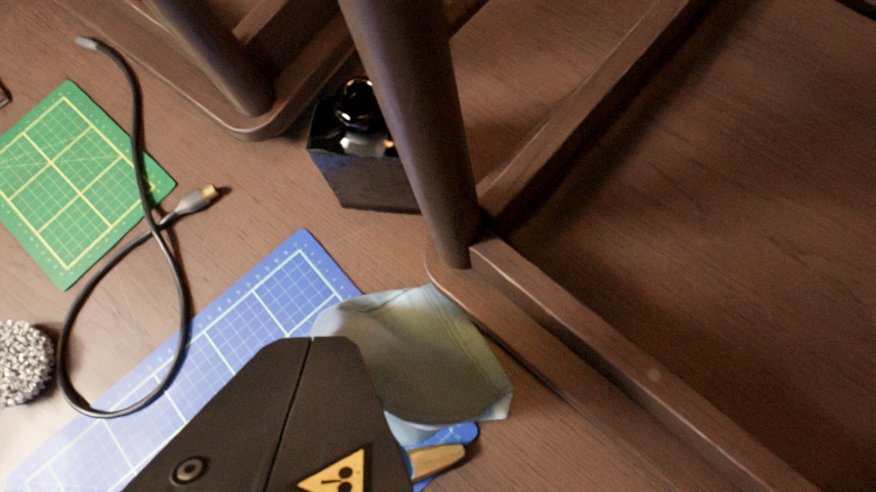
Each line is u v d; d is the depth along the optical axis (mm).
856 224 353
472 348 398
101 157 486
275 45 415
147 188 470
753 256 354
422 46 149
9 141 502
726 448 275
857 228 353
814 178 366
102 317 439
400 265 427
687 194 372
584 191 380
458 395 355
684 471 318
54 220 470
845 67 390
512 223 378
